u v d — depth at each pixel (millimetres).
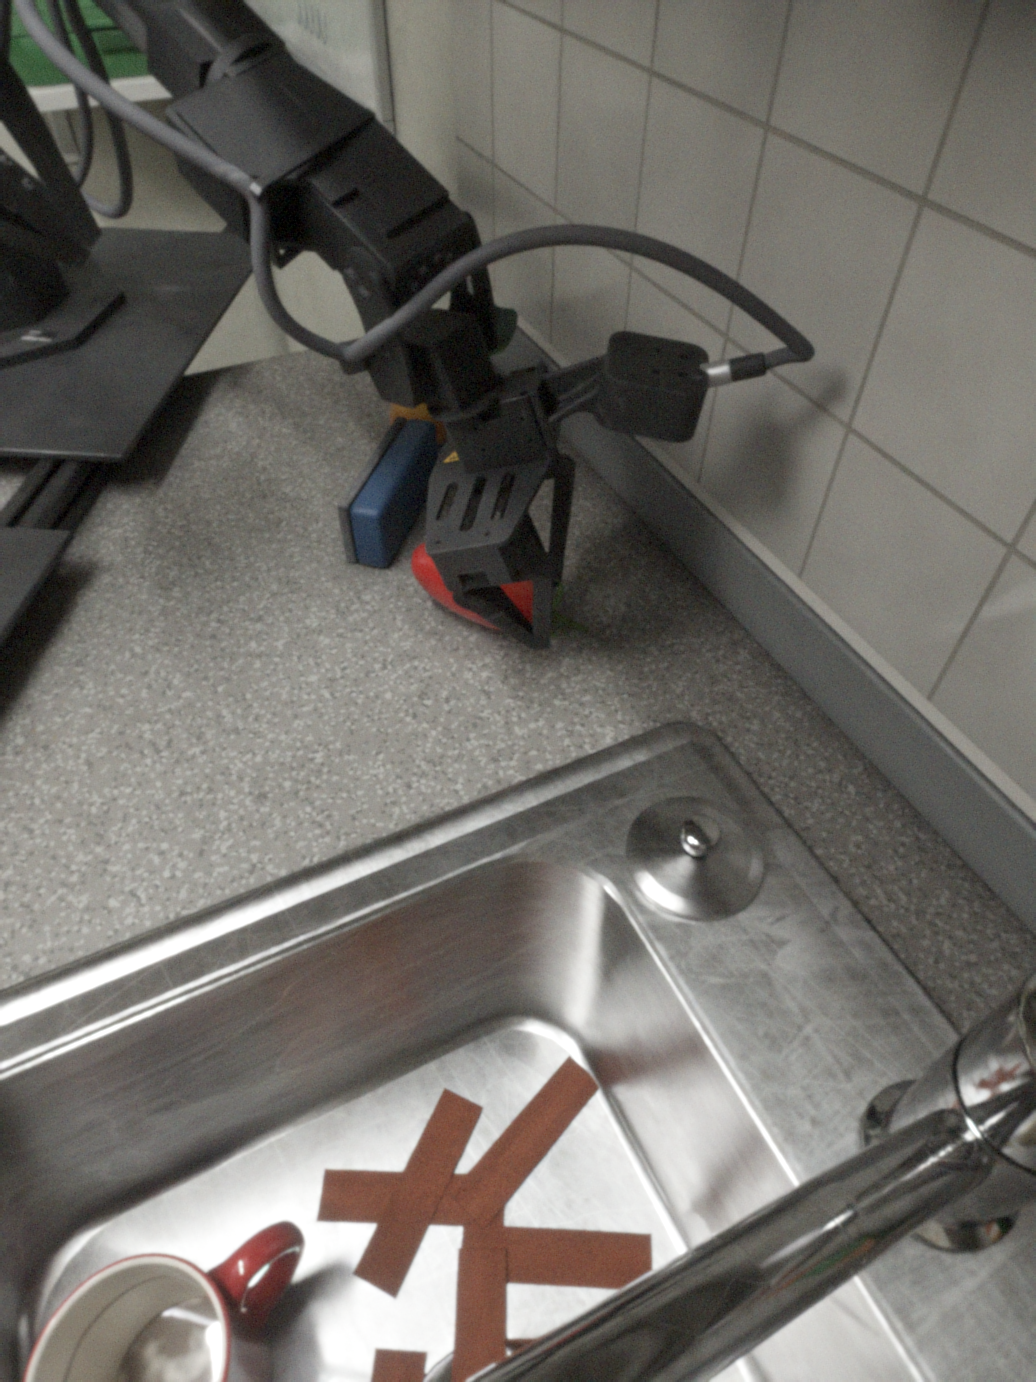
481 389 410
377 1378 416
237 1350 359
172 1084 416
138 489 624
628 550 587
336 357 399
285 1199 468
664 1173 459
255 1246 381
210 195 369
